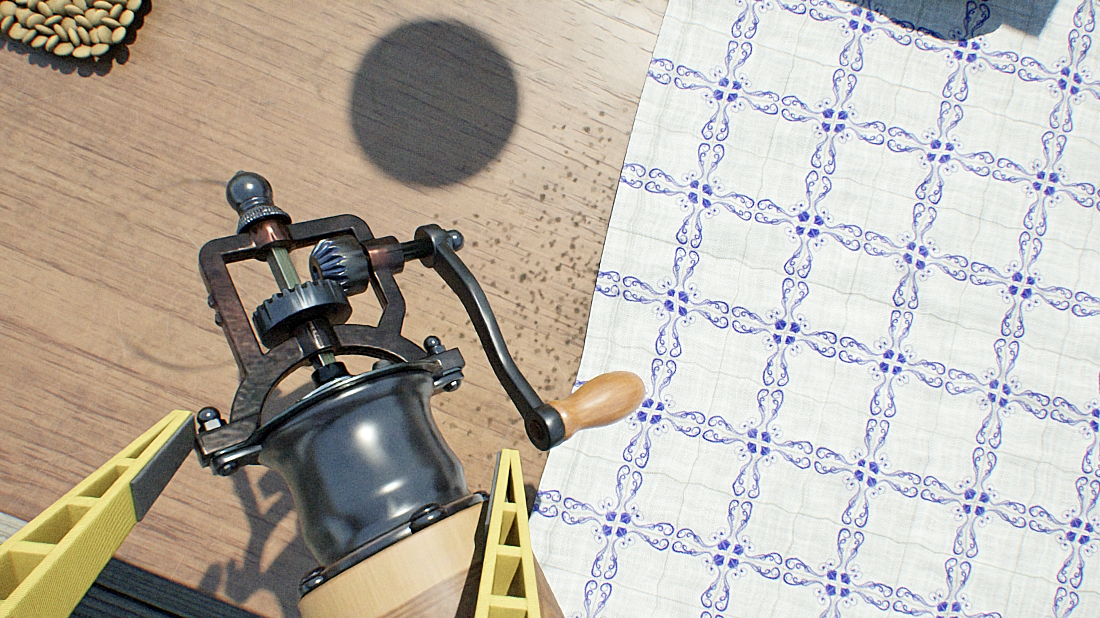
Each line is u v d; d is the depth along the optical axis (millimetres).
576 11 321
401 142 312
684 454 309
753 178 319
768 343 314
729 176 318
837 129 323
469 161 313
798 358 315
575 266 313
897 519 313
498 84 316
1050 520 317
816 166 321
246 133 308
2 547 133
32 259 300
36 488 294
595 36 320
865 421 315
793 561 309
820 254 318
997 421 318
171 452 168
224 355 302
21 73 304
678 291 313
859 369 316
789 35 325
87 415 297
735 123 320
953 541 313
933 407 317
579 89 318
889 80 326
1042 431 319
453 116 314
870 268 319
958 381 318
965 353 319
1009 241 323
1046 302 323
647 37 322
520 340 310
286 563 298
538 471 307
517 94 317
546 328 311
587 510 305
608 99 319
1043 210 326
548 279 312
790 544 309
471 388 307
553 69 318
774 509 310
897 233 321
